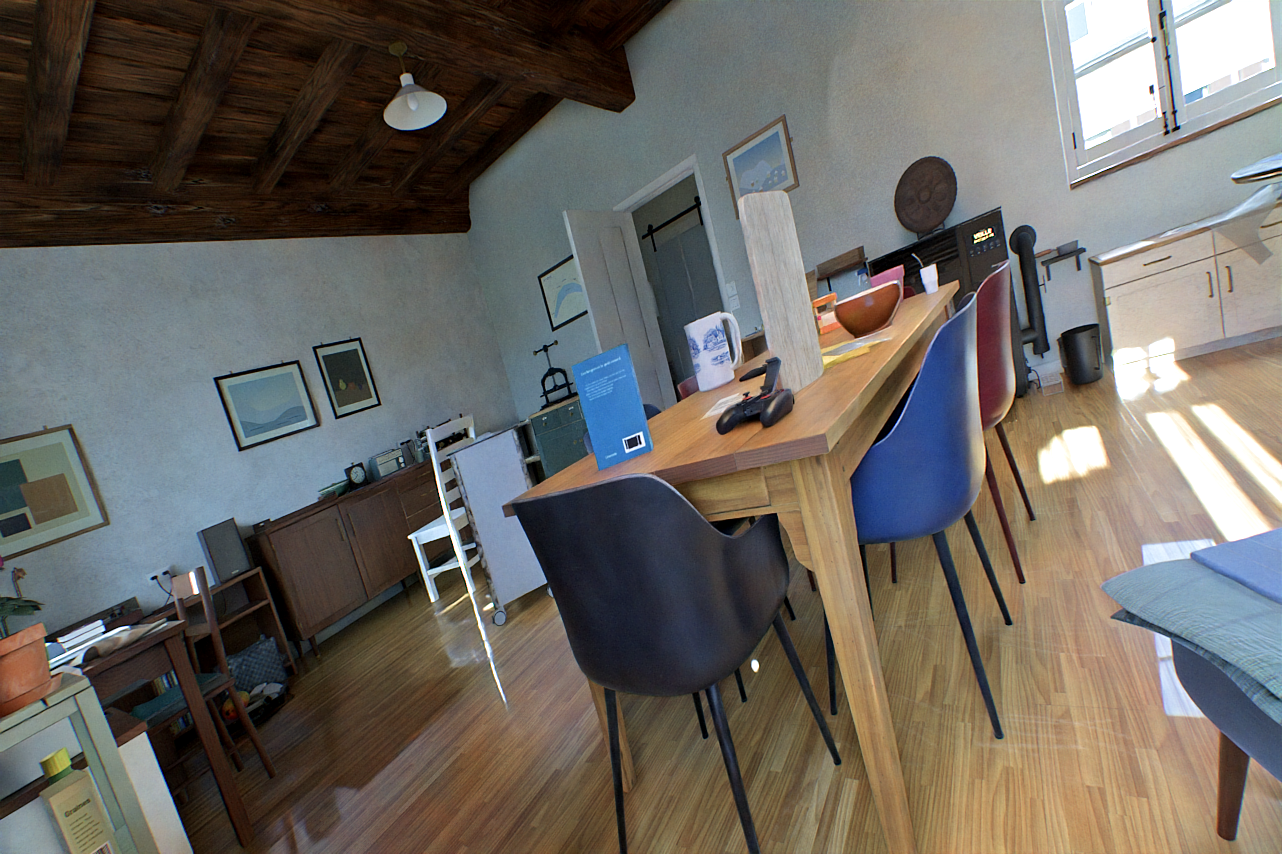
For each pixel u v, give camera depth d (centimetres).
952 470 118.1
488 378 610.8
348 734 257.1
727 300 456.9
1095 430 249.0
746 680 178.0
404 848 166.6
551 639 267.9
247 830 203.0
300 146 389.9
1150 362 295.0
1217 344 279.1
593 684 148.5
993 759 118.8
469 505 303.6
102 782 130.7
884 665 159.4
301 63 334.7
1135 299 288.3
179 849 145.1
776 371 111.6
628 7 409.3
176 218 385.2
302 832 196.0
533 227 557.3
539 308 579.5
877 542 128.9
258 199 426.4
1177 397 247.8
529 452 637.5
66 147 324.1
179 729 330.5
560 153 516.8
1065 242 328.3
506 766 185.3
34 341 329.3
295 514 393.4
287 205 445.3
